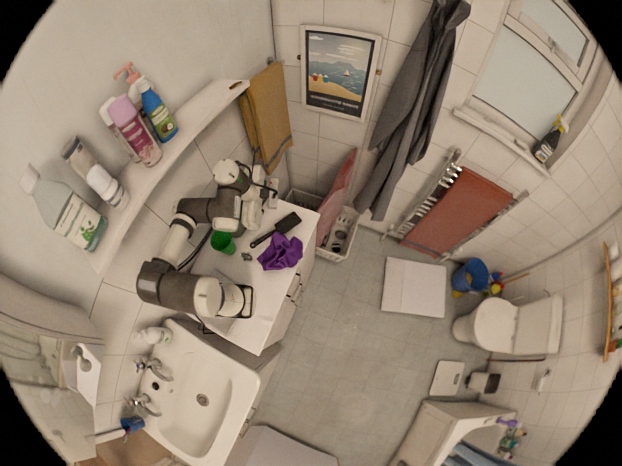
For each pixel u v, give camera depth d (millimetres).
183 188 594
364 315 1439
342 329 1396
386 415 1074
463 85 534
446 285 1515
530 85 387
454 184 839
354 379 1227
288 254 791
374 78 694
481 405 867
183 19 282
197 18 315
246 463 524
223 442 432
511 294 1272
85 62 133
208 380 655
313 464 709
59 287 210
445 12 298
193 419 554
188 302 295
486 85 540
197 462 358
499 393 818
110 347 368
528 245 975
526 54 294
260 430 913
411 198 1225
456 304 1437
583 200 430
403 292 1473
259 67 687
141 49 242
